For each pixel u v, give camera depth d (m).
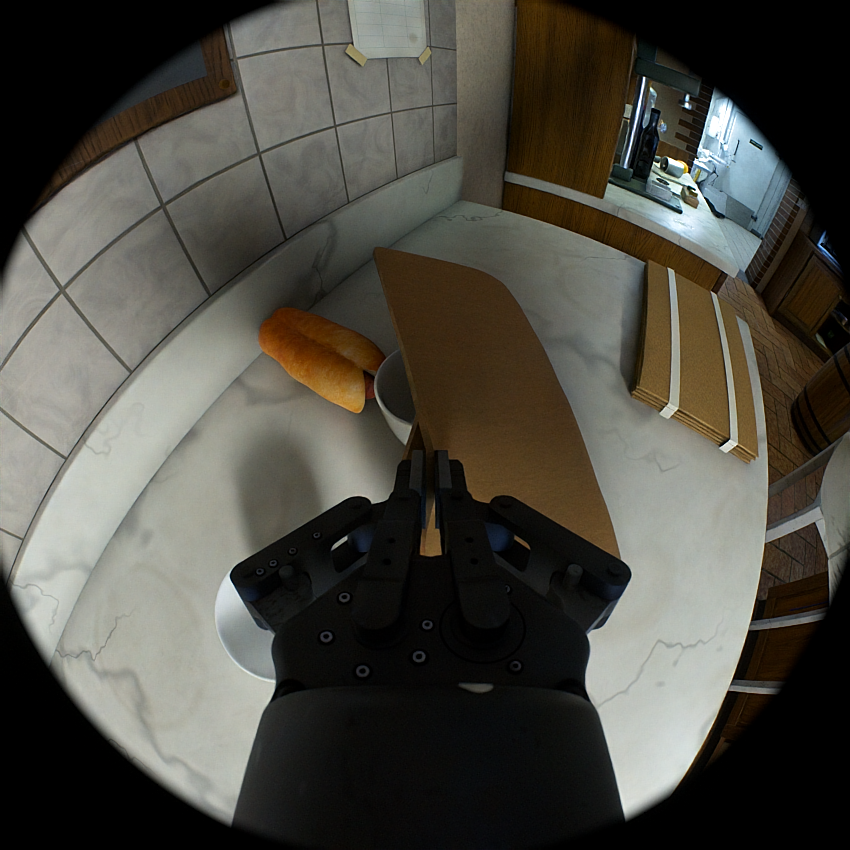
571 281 0.379
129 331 0.192
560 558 0.092
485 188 0.622
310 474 0.256
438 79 0.301
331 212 0.324
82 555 0.186
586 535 0.176
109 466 0.204
